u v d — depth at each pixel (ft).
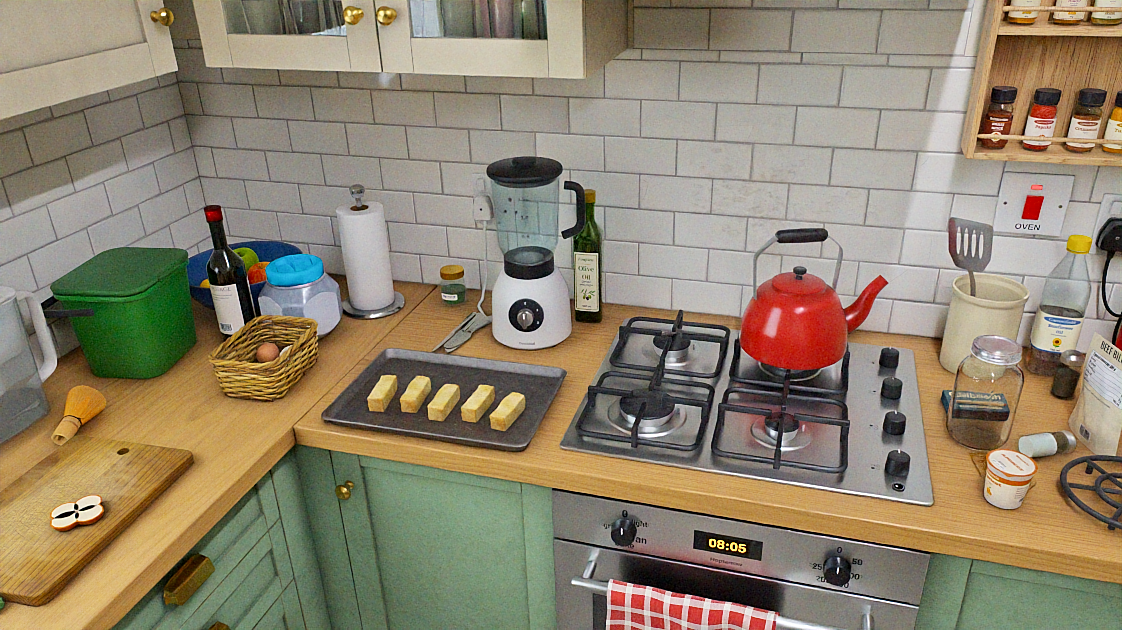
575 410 5.009
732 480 4.377
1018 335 5.516
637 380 5.260
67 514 4.101
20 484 4.398
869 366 5.339
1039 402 4.955
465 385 5.280
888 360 5.291
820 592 4.432
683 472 4.448
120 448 4.667
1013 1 4.562
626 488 4.419
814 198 5.509
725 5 5.149
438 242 6.497
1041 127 4.754
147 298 5.260
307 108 6.312
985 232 4.671
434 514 5.164
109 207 6.028
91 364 5.463
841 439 4.604
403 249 6.619
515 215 5.275
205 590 4.558
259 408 5.121
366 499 5.254
